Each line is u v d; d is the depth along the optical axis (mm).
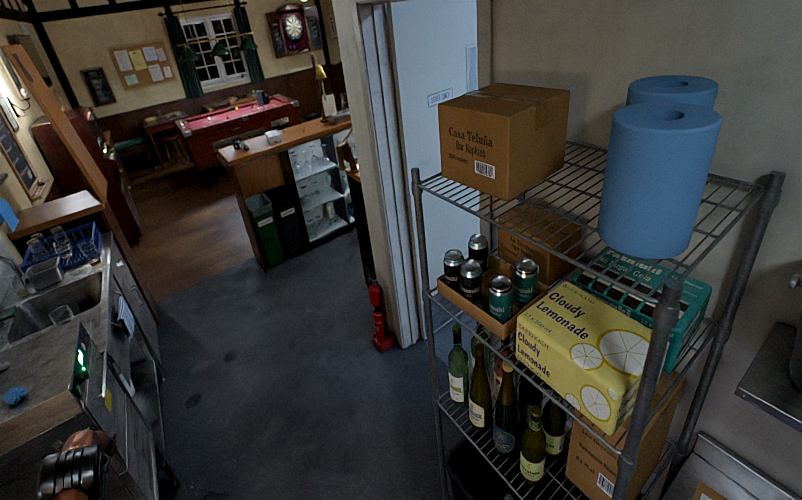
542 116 869
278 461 2316
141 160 7885
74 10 6647
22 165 3501
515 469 1916
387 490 2101
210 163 6112
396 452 2269
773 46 740
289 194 4105
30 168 3673
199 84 8061
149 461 1893
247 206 4055
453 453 1567
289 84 9213
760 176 820
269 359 3009
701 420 1113
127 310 2307
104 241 2852
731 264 920
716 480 1074
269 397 2711
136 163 7849
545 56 1149
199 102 8203
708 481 1074
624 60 970
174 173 7188
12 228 2455
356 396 2625
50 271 2390
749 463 1038
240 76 8618
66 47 6735
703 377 1024
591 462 1035
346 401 2602
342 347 3015
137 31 7242
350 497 2095
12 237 2739
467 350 2831
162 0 7317
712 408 1074
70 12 6625
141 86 7517
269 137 3695
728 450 1062
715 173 887
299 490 2160
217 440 2484
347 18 2040
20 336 2160
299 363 2935
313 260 4105
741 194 859
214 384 2872
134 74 7395
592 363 759
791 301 846
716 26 801
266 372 2904
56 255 2518
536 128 868
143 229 5308
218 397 2768
